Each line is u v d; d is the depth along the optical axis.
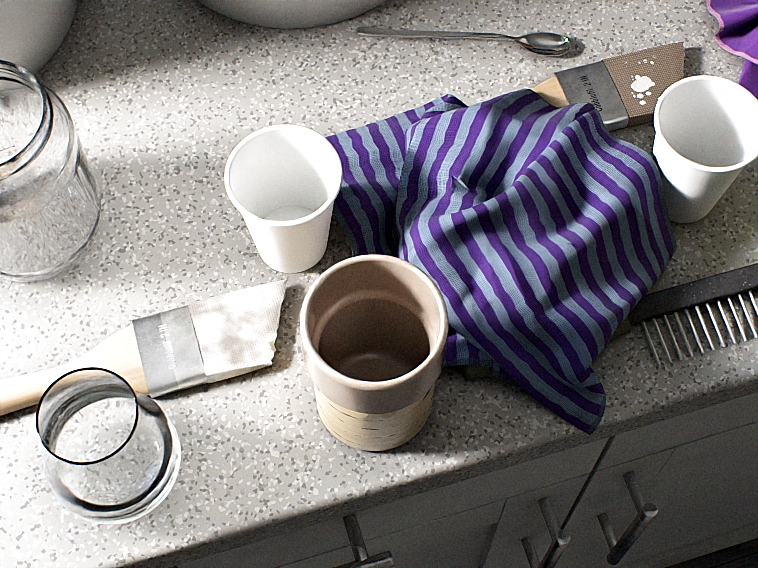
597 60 0.872
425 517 0.928
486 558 1.136
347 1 0.866
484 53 0.874
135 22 0.885
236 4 0.866
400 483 0.738
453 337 0.767
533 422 0.753
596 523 1.145
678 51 0.864
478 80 0.864
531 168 0.748
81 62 0.869
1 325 0.780
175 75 0.865
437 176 0.764
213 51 0.874
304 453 0.744
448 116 0.780
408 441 0.747
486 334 0.744
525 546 1.099
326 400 0.693
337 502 0.733
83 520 0.725
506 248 0.739
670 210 0.802
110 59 0.871
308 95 0.858
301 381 0.764
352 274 0.679
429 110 0.816
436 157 0.775
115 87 0.860
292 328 0.780
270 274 0.796
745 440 1.028
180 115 0.850
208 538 0.722
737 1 0.894
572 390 0.750
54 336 0.777
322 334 0.697
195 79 0.863
